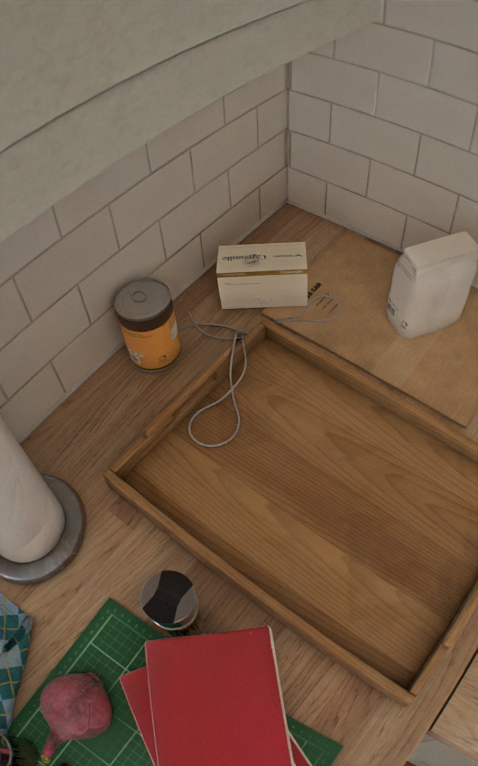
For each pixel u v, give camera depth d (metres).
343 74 0.766
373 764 0.499
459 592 0.600
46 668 0.561
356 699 0.543
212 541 0.645
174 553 0.645
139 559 0.641
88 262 0.691
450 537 0.639
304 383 0.773
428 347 0.813
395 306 0.805
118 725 0.524
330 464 0.701
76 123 0.198
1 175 0.183
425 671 0.527
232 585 0.616
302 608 0.597
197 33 0.217
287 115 0.888
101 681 0.524
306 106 0.849
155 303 0.730
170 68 0.222
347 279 0.896
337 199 0.950
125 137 0.224
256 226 0.981
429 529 0.646
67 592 0.615
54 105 0.181
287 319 0.848
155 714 0.449
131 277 0.776
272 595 0.606
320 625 0.585
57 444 0.733
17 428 0.721
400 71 0.708
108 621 0.593
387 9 0.646
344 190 0.927
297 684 0.555
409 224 0.893
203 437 0.726
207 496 0.678
